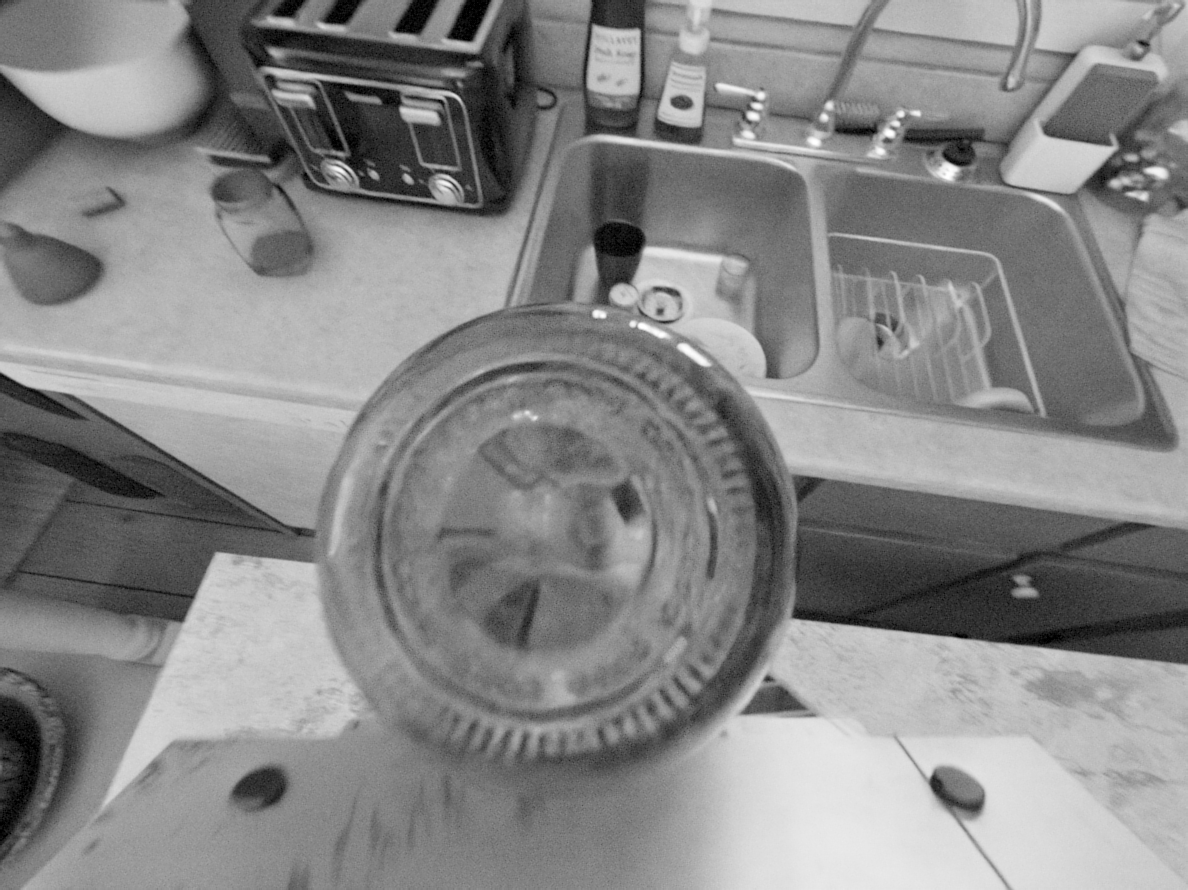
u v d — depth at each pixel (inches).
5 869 36.03
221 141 27.37
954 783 2.66
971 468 22.22
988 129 32.24
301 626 19.68
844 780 2.75
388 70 21.44
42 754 38.49
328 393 22.60
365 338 23.81
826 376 23.89
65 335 23.12
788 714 3.96
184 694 18.48
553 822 2.49
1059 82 28.61
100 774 38.71
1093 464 22.60
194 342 23.27
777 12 28.51
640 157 31.95
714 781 2.73
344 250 26.21
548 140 30.98
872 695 19.52
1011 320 32.78
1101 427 23.32
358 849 2.35
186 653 19.08
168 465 39.04
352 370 23.00
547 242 28.19
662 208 34.70
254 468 36.82
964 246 34.20
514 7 23.73
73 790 38.20
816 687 19.56
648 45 30.67
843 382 23.78
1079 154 28.54
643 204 34.63
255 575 20.45
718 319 31.79
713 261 37.19
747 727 3.70
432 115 21.68
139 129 26.64
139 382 25.10
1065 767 18.75
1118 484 22.21
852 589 41.37
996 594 37.33
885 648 20.32
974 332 35.23
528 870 2.27
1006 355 32.68
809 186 29.97
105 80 24.24
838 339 29.22
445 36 22.19
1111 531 26.64
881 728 19.03
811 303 26.41
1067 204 30.32
